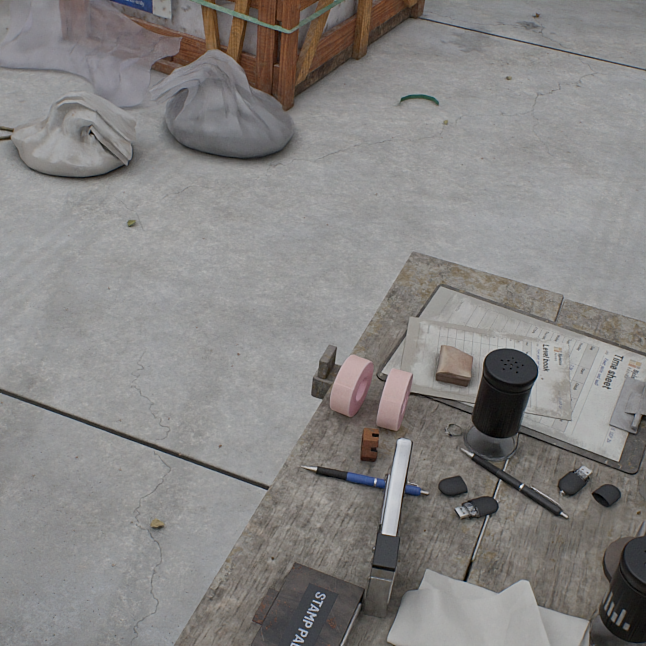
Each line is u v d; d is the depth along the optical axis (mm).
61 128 2938
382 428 1122
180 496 2026
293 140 3254
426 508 1034
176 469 2083
